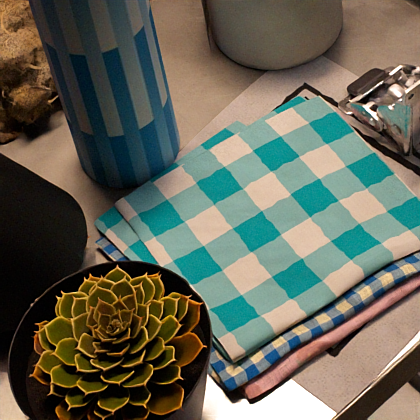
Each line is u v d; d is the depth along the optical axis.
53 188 0.837
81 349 0.708
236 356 0.804
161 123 0.886
